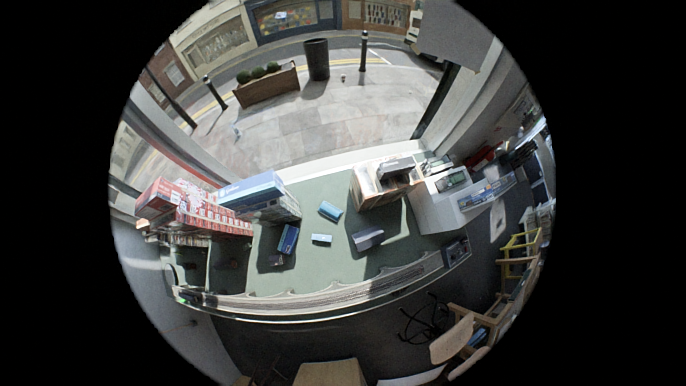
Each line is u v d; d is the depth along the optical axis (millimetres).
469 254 636
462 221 422
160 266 633
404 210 782
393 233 742
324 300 490
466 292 959
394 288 489
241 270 698
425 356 689
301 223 790
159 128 194
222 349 720
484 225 1218
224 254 731
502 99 279
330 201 825
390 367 707
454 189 580
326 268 700
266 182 423
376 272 676
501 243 1067
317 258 721
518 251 744
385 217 776
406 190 620
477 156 856
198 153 406
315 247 741
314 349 905
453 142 691
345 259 712
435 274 631
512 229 1085
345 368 636
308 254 730
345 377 506
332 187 853
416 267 511
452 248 619
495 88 244
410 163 502
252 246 751
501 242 1073
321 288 662
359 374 536
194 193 389
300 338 964
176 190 285
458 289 1002
